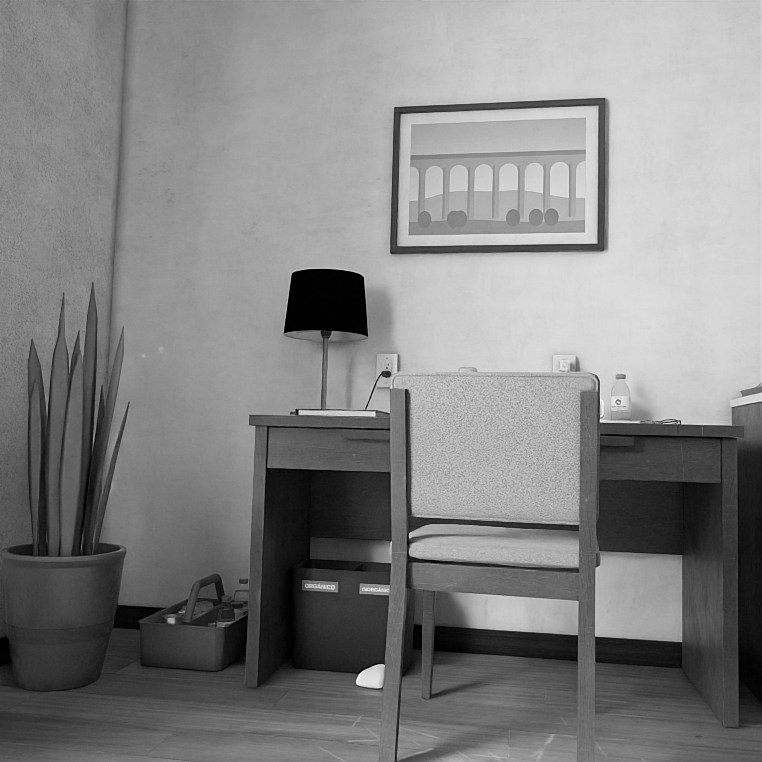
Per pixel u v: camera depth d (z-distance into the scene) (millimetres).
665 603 2566
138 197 2989
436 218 2779
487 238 2744
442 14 2847
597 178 2697
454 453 1747
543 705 2131
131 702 2062
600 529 2548
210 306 2907
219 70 2975
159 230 2964
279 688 2214
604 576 2604
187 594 2835
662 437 2076
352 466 2207
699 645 2268
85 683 2178
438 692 2218
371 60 2878
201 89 2981
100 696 2103
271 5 2960
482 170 2765
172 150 2981
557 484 1695
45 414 2321
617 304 2665
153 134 2999
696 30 2693
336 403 2799
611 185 2699
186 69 2998
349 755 1753
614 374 2649
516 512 1725
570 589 1701
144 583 2865
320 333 2802
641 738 1907
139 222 2980
